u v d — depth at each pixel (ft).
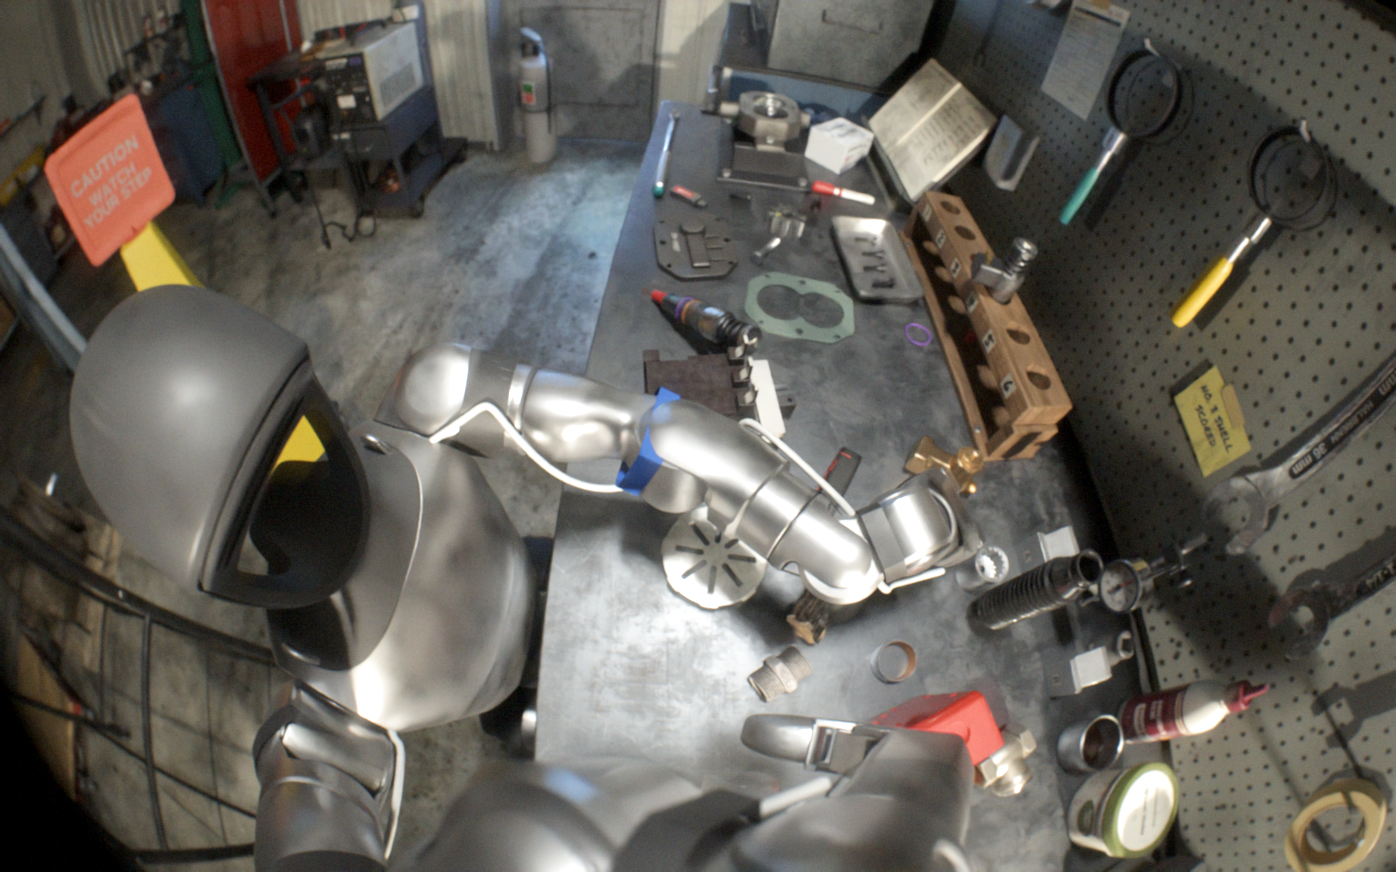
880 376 2.166
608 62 7.972
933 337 2.411
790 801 0.263
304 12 5.339
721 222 2.714
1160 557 1.258
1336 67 0.638
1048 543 1.556
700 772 0.965
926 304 2.556
